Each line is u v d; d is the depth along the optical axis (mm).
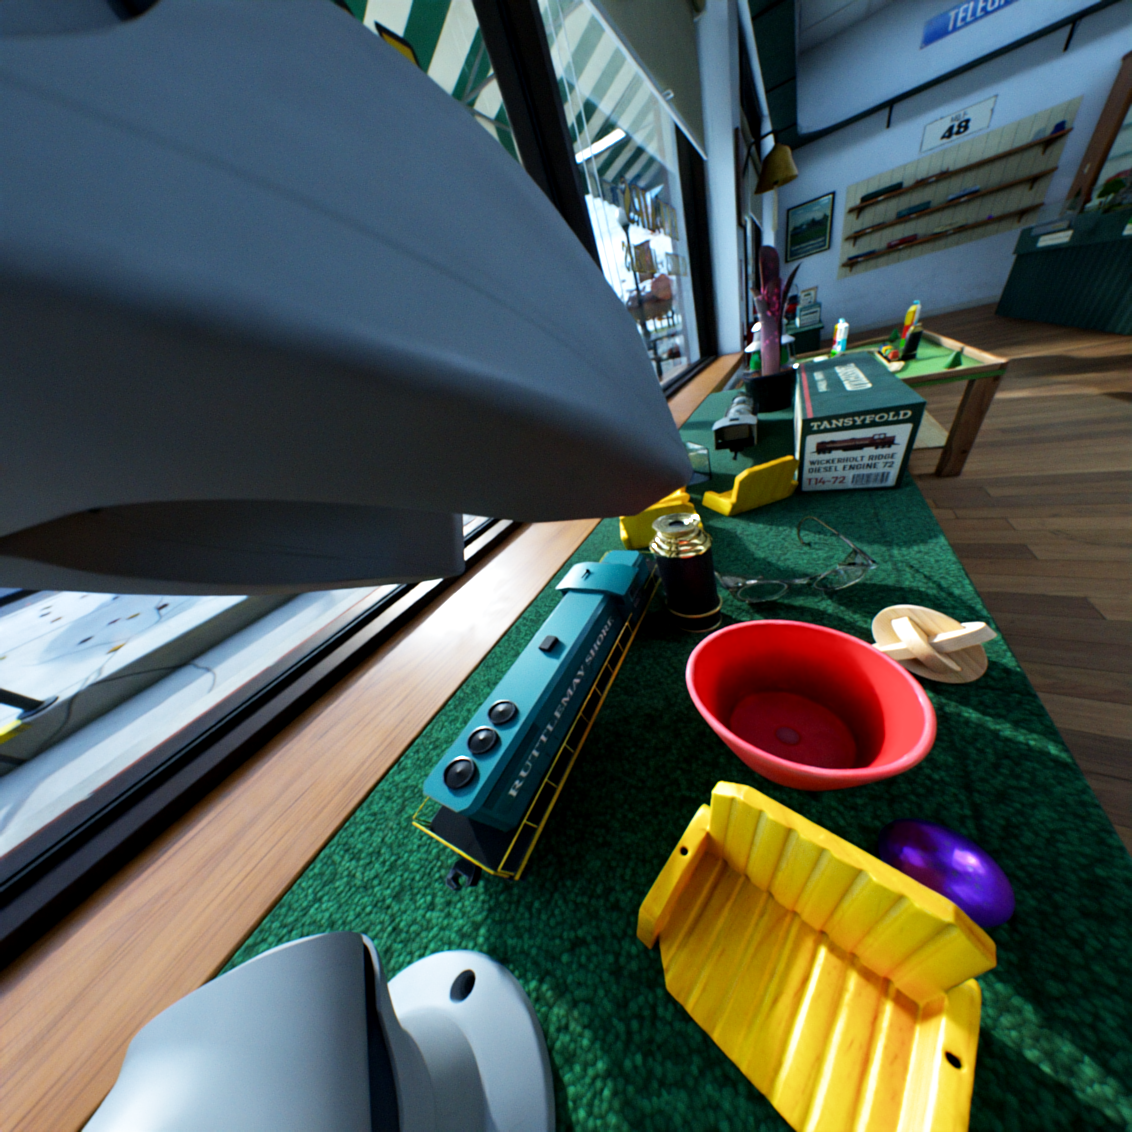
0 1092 192
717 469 689
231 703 411
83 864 280
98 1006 213
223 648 1622
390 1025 132
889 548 380
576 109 2819
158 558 61
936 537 377
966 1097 113
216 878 261
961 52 3268
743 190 1933
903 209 4029
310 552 80
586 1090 148
